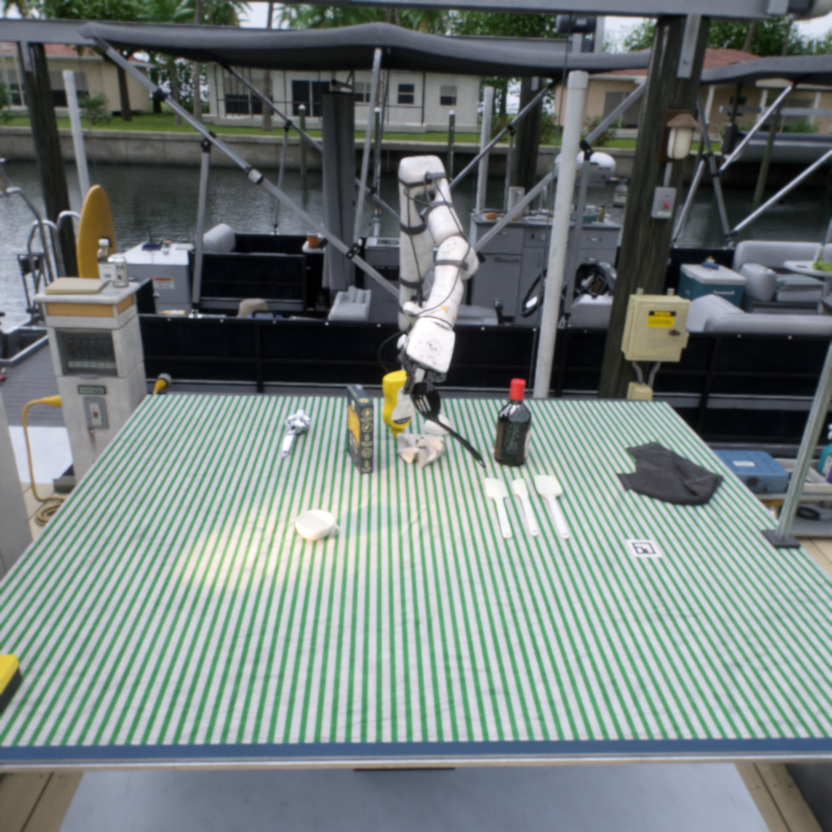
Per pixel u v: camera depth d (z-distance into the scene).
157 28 5.744
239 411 2.083
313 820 1.609
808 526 3.156
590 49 5.818
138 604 1.284
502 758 1.072
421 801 1.662
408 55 5.237
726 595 1.367
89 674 1.126
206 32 5.760
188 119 3.277
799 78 5.553
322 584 1.355
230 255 5.250
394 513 1.597
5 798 1.880
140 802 1.635
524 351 3.842
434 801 1.663
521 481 1.729
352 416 1.767
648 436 2.021
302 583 1.356
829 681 1.168
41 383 4.527
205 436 1.924
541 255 5.648
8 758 1.010
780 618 1.310
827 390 1.395
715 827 1.627
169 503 1.604
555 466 1.833
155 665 1.149
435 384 3.916
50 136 6.052
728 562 1.467
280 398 2.184
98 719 1.047
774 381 3.932
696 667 1.187
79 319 2.702
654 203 2.954
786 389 3.953
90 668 1.138
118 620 1.244
